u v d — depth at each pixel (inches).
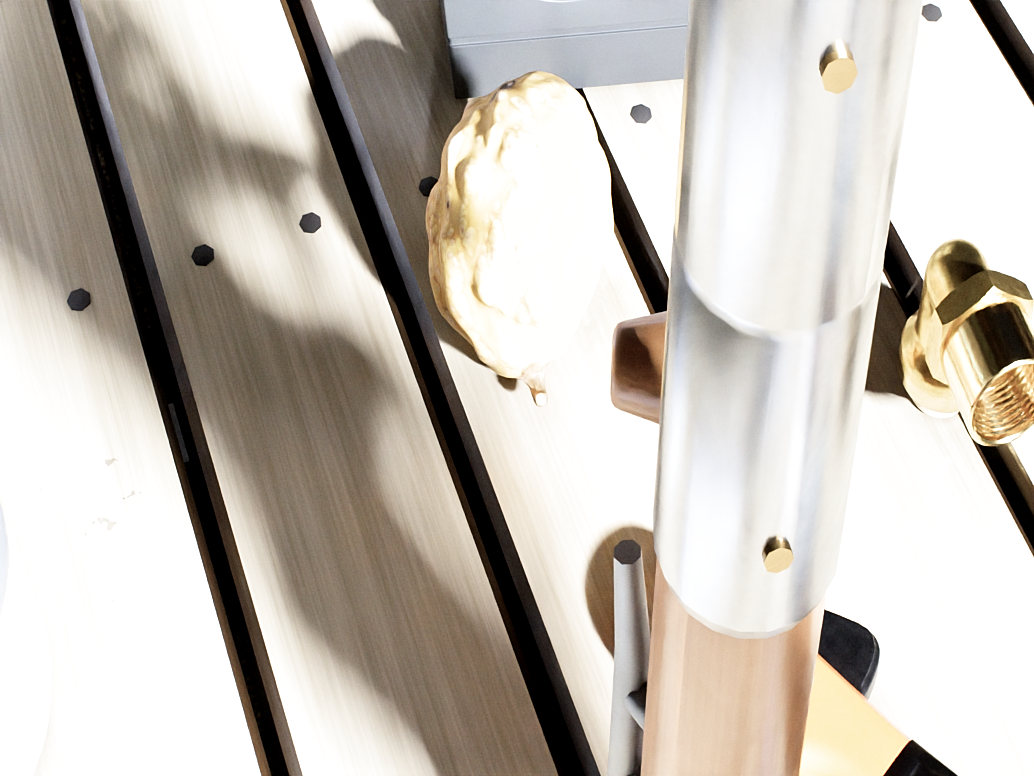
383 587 26.94
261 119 31.33
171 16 32.47
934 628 26.76
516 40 30.89
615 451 28.15
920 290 29.86
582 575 27.08
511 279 27.25
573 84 31.60
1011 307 26.58
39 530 27.35
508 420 28.39
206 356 28.91
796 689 18.67
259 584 26.93
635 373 20.46
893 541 27.47
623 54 31.32
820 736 24.82
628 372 20.47
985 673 26.42
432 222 28.00
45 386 28.61
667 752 19.38
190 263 29.80
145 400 28.51
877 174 15.14
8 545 24.61
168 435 28.23
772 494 16.80
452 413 28.62
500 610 26.81
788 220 15.11
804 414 16.30
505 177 27.12
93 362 28.84
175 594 26.85
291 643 26.47
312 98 31.58
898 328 29.40
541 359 28.01
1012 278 26.94
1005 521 27.67
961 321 26.62
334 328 29.21
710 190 15.36
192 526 27.43
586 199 27.52
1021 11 32.85
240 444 28.11
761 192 15.03
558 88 27.68
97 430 28.23
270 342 29.05
